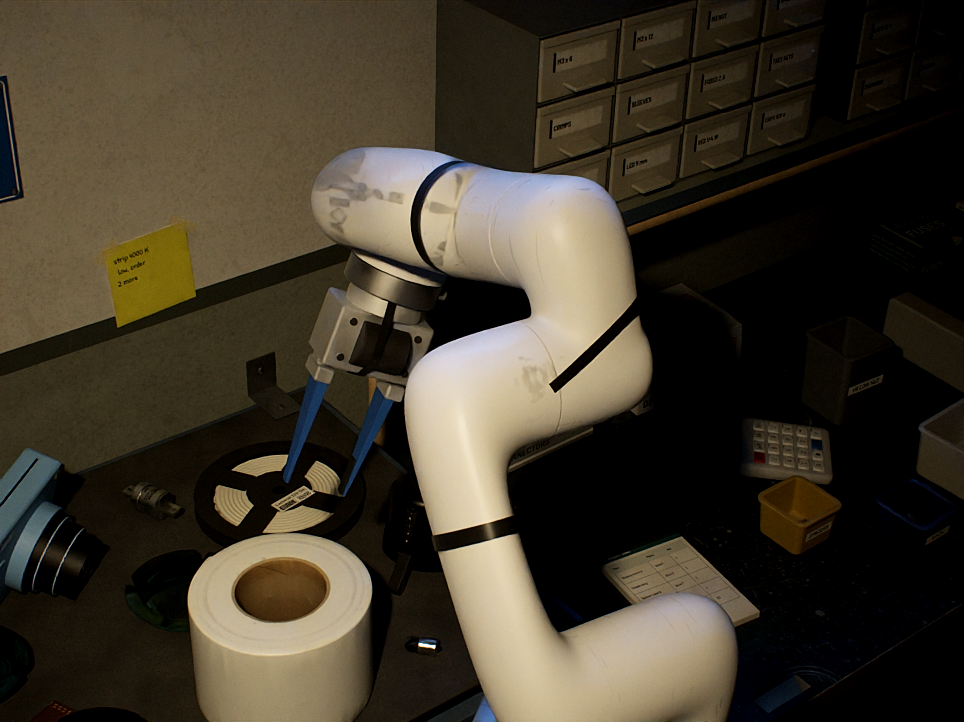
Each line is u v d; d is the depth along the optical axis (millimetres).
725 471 1800
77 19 1415
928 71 1941
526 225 1009
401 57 1668
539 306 1027
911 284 1982
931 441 1780
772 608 1615
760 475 1797
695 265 2151
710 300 2139
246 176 1609
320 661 1268
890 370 2005
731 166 1774
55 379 1572
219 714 1307
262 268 1676
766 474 1795
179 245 1593
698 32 1645
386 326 1217
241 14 1520
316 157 1655
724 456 1803
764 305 2133
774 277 2199
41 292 1517
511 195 1036
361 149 1158
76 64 1434
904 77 1915
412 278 1207
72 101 1448
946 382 1961
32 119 1430
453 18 1607
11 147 1427
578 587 1632
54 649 1397
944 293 1965
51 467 1434
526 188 1029
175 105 1519
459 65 1624
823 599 1629
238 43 1533
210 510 1544
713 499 1766
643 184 1683
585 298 1005
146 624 1428
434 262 1112
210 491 1570
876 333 1888
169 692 1357
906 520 1667
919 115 1941
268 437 1678
